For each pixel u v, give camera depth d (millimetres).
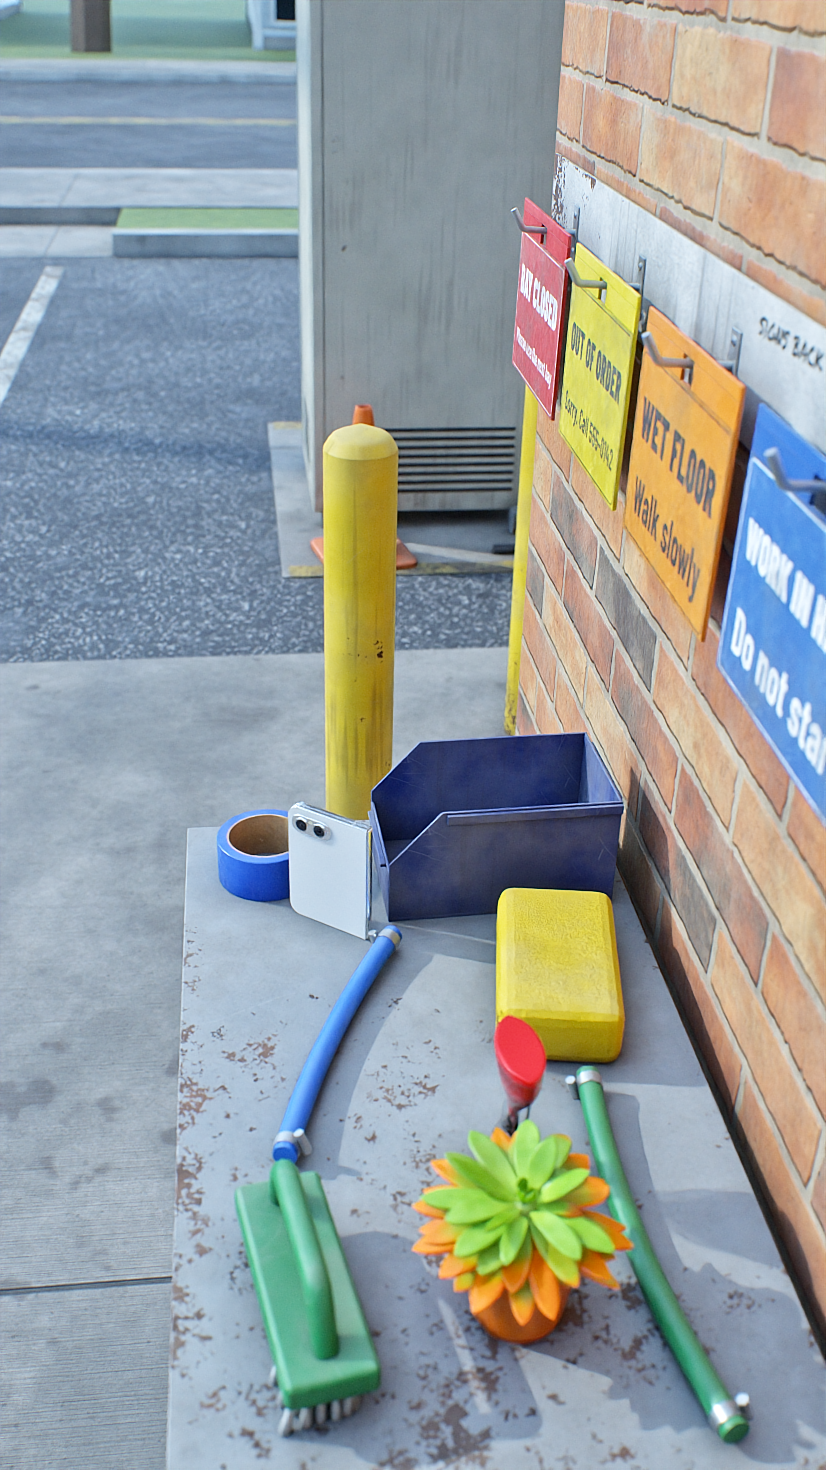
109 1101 2272
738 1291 1023
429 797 1495
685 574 1139
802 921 1039
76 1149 2181
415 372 4220
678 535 1154
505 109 3880
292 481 4839
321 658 3678
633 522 1283
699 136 1196
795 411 1004
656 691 1391
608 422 1360
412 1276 1028
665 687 1360
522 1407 937
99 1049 2377
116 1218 2066
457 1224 929
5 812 3004
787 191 1011
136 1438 1762
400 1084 1200
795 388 1003
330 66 3772
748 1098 1170
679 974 1350
